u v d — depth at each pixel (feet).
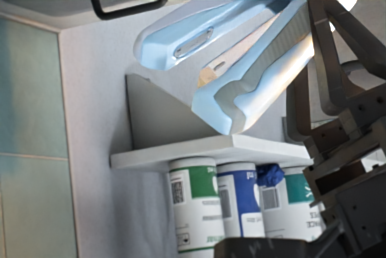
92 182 4.164
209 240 4.212
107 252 4.164
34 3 3.527
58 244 3.765
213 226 4.252
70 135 4.000
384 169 1.770
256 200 4.788
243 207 4.699
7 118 3.615
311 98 2.701
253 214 4.731
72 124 4.106
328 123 2.104
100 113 4.350
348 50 2.692
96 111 4.320
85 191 4.096
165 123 4.529
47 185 3.776
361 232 1.910
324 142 2.090
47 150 3.825
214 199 4.307
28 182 3.660
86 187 4.110
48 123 3.871
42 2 3.526
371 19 2.686
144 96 4.585
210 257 4.194
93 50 4.406
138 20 4.906
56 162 3.869
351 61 2.599
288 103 2.132
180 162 4.256
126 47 4.721
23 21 3.817
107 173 4.301
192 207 4.212
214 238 4.238
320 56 1.925
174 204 4.261
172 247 4.753
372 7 2.691
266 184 5.044
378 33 2.674
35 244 3.622
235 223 4.669
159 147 4.261
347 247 1.916
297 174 5.398
